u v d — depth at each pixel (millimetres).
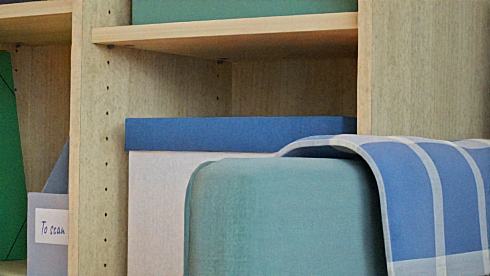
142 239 1637
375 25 1397
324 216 1008
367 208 1073
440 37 1551
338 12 1471
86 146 1642
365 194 1071
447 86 1570
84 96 1639
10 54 2136
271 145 1514
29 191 2177
